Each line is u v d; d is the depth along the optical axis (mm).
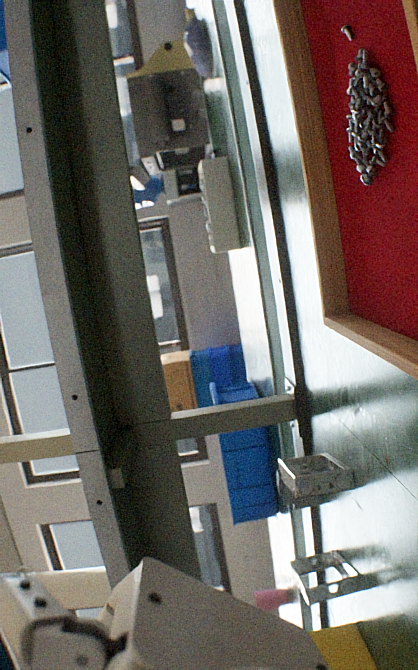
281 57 549
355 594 615
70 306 601
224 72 1016
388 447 430
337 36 347
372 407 462
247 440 1410
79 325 669
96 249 777
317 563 710
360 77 301
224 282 4148
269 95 658
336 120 399
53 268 593
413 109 263
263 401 838
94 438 625
